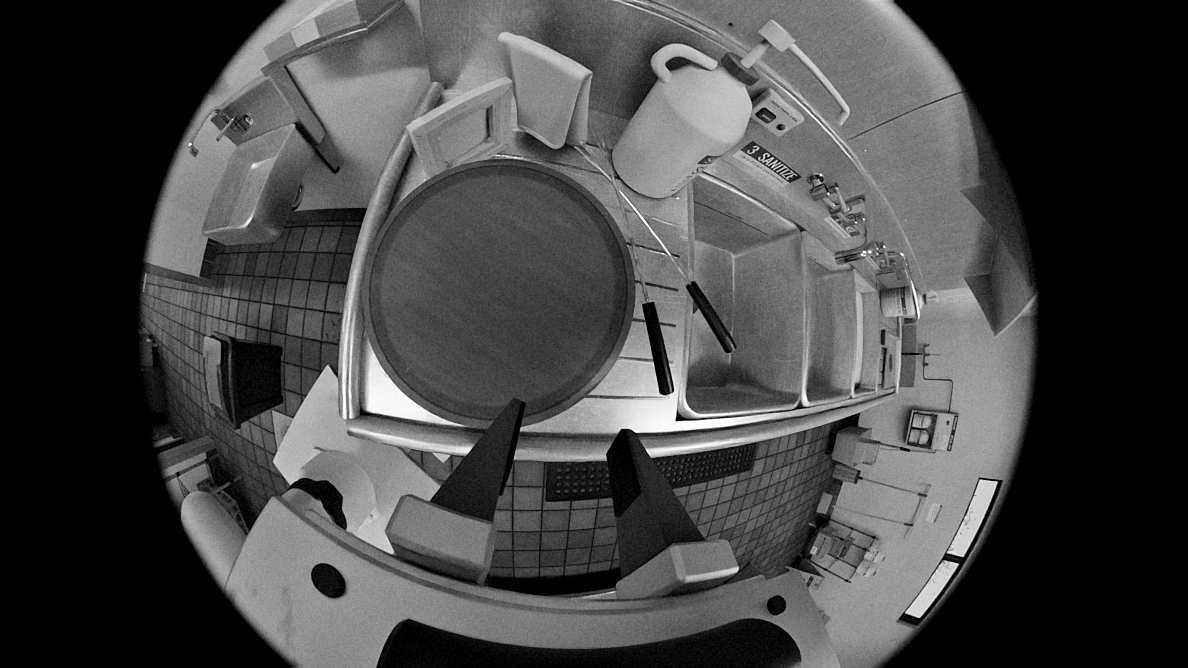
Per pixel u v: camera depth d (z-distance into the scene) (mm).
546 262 198
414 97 380
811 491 1971
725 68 195
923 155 182
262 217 266
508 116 314
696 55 192
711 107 238
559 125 314
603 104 423
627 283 216
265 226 287
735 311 871
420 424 345
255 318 763
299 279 891
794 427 525
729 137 273
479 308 184
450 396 176
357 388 303
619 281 214
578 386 202
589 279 207
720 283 871
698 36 223
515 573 1155
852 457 1636
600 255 210
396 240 166
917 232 439
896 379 958
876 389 827
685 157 327
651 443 415
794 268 632
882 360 857
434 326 174
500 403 186
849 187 436
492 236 188
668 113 271
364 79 270
